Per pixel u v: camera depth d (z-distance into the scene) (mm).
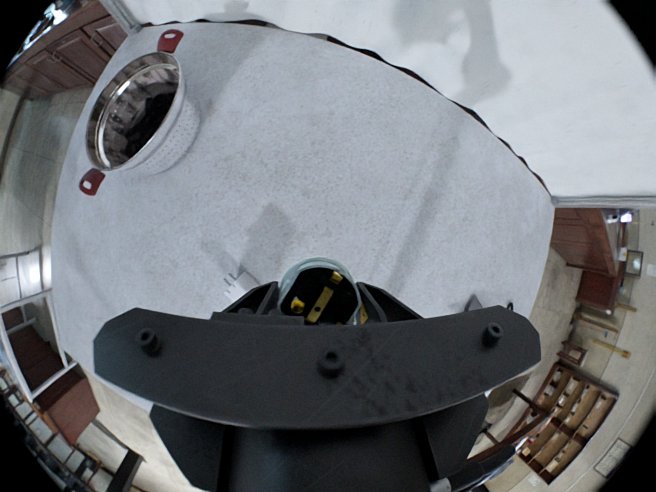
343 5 258
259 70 349
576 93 161
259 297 96
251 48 337
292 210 391
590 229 763
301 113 375
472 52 257
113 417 944
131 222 331
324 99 380
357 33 327
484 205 470
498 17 146
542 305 1712
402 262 439
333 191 401
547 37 110
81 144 266
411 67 395
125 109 256
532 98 272
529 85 249
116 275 330
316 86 374
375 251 426
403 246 436
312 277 92
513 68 231
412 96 410
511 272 516
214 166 357
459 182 449
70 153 256
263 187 378
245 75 345
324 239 406
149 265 347
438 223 447
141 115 306
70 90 597
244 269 386
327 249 409
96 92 251
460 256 467
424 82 578
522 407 2114
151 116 289
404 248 437
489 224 479
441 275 461
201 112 338
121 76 189
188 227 359
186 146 322
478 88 345
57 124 622
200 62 318
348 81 383
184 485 1145
